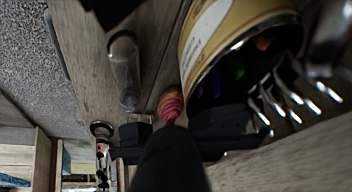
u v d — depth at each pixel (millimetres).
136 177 61
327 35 59
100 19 66
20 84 859
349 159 97
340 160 101
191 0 131
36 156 1225
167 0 132
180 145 68
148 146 86
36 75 807
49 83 862
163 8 137
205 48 114
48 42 651
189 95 139
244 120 88
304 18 172
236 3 97
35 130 1246
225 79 176
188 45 136
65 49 168
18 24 581
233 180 188
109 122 318
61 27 147
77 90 227
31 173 1168
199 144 106
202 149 109
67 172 1965
